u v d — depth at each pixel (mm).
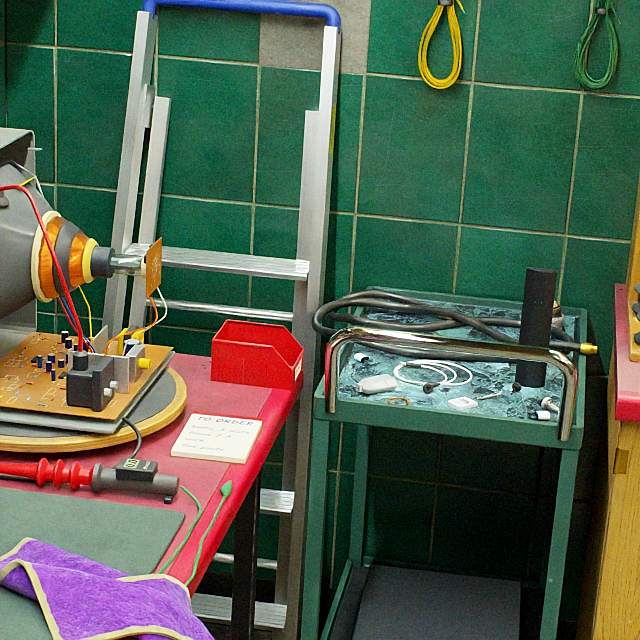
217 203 2941
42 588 1674
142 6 2809
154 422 2145
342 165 2873
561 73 2748
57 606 1663
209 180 2929
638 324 2574
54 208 3005
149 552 1829
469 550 3079
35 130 2959
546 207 2830
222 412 2277
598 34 2715
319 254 2771
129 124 2808
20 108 2951
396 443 3033
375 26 2780
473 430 2333
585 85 2732
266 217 2932
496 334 2684
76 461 1992
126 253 2834
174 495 1994
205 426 2200
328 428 2379
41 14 2884
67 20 2879
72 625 1643
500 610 2855
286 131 2872
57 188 2989
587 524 3016
